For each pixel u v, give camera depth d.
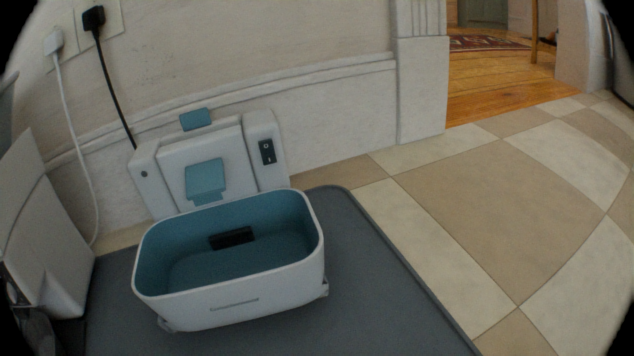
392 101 0.531
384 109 0.534
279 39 0.421
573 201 0.371
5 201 0.169
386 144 0.578
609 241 0.279
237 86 0.426
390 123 0.555
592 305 0.216
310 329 0.282
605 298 0.211
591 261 0.269
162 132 0.412
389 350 0.251
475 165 0.494
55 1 0.226
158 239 0.330
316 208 0.445
